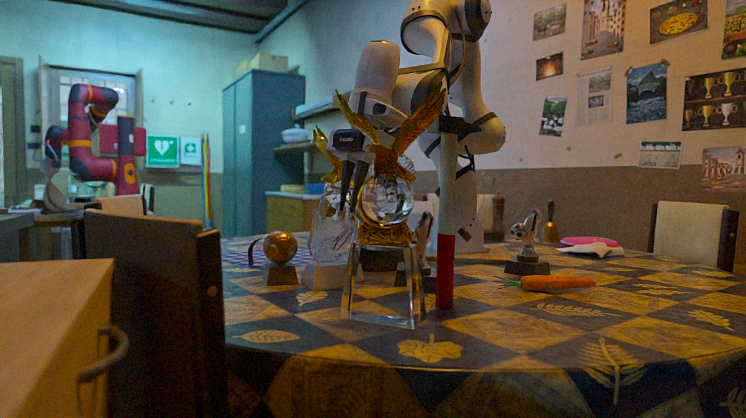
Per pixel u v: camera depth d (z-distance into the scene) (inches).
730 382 23.47
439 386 20.47
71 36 197.45
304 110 171.09
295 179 184.64
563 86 82.22
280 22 208.29
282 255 36.75
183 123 221.28
